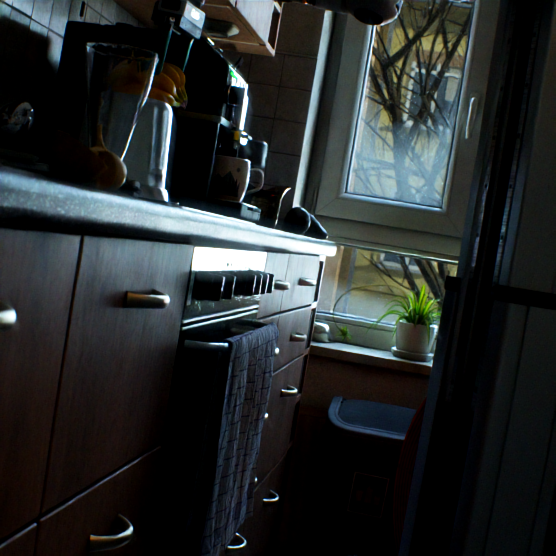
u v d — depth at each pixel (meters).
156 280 1.251
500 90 1.287
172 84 1.764
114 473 1.214
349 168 3.496
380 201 3.465
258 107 3.297
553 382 1.214
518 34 1.280
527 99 1.225
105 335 1.088
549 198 1.212
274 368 2.372
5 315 0.742
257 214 2.320
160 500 1.463
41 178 0.812
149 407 1.318
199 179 2.133
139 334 1.216
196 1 1.768
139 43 2.177
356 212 3.471
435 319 3.352
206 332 1.582
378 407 3.062
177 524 1.797
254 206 2.266
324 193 3.486
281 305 2.313
